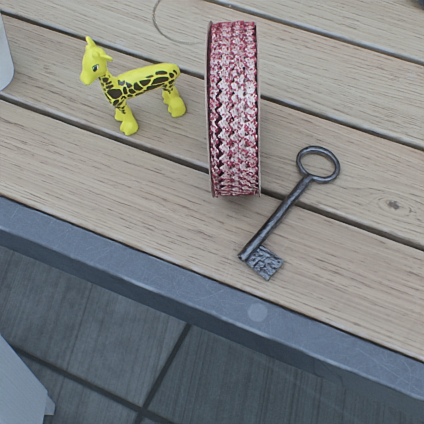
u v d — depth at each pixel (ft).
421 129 2.219
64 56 2.419
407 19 2.436
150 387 4.305
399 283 1.975
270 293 1.977
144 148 2.251
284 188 2.135
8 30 2.486
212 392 4.274
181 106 2.250
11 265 4.731
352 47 2.389
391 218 2.072
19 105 2.367
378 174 2.145
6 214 2.132
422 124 2.228
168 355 4.398
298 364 1.984
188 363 4.366
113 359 4.397
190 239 2.068
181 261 2.036
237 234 2.069
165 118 2.277
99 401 4.273
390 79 2.318
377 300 1.954
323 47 2.394
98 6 2.527
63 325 4.515
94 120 2.285
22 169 2.208
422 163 2.157
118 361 4.389
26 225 2.111
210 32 1.880
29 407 3.727
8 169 2.210
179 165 2.192
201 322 2.038
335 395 4.236
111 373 4.355
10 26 2.495
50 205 2.142
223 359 4.369
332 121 2.277
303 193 2.124
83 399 4.283
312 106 2.279
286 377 4.299
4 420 3.374
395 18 2.440
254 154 1.812
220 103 1.793
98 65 1.995
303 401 4.227
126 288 2.071
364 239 2.044
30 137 2.265
